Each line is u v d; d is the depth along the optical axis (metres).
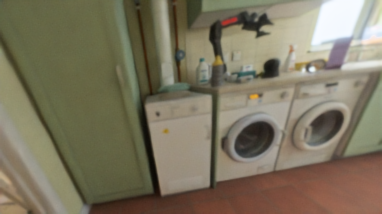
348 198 0.824
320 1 0.942
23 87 0.633
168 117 0.755
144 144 0.876
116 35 0.584
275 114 0.888
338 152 1.070
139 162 0.853
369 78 0.864
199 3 0.842
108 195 0.930
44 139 0.705
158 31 0.902
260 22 0.790
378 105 0.906
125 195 0.948
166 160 0.865
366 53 1.379
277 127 0.873
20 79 0.625
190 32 1.130
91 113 0.708
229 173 1.050
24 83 0.642
